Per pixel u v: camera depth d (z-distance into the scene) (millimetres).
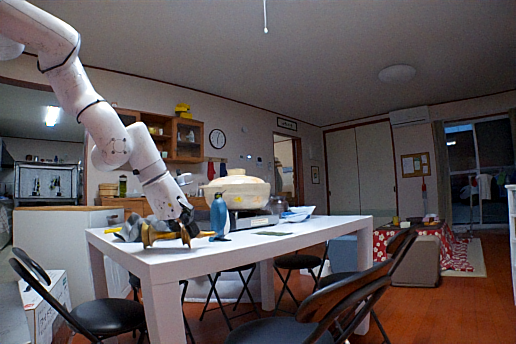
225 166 3945
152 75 3126
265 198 1128
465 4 1704
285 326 692
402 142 4802
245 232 989
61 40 389
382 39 2425
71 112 459
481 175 3215
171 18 2040
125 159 506
